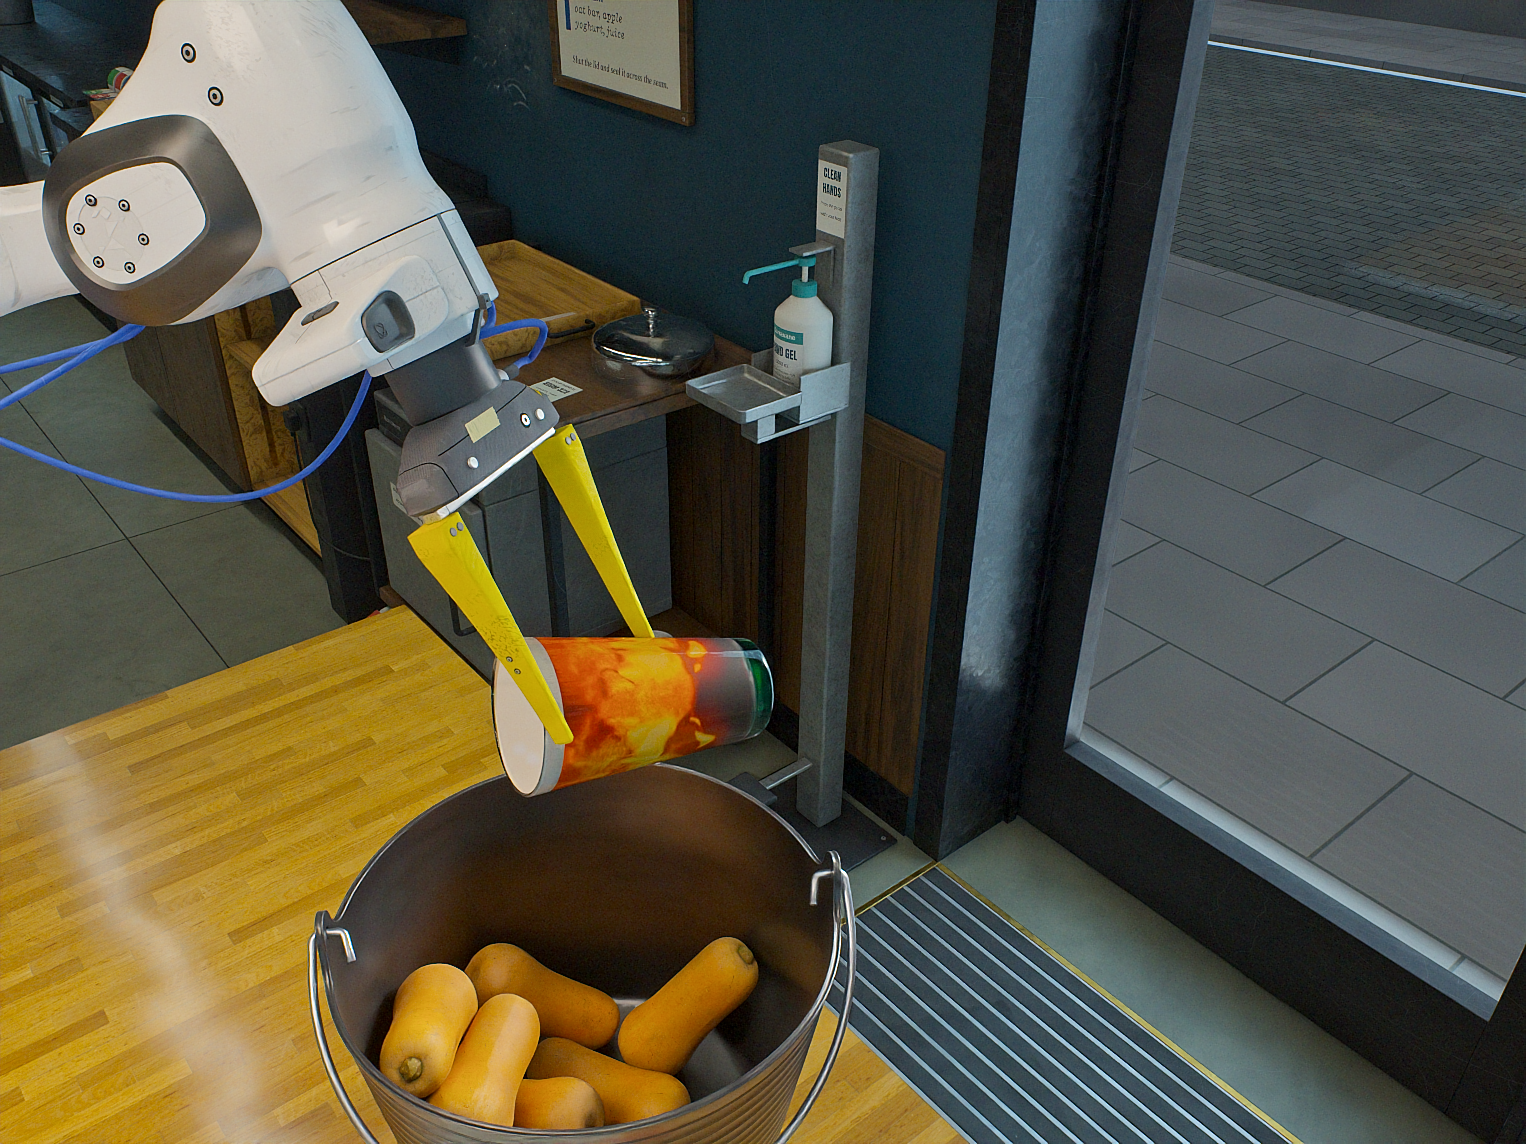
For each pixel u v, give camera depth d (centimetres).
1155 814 220.4
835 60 191.8
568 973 105.0
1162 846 221.7
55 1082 99.9
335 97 57.1
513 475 235.4
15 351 443.2
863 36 185.8
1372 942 195.3
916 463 206.5
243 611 307.8
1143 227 183.7
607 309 232.6
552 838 99.9
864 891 232.8
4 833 123.2
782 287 219.3
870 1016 209.4
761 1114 79.8
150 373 376.0
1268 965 211.8
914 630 221.9
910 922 226.6
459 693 143.0
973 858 240.3
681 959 104.0
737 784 232.6
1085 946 222.5
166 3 56.2
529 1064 96.4
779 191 211.6
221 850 121.6
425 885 94.1
